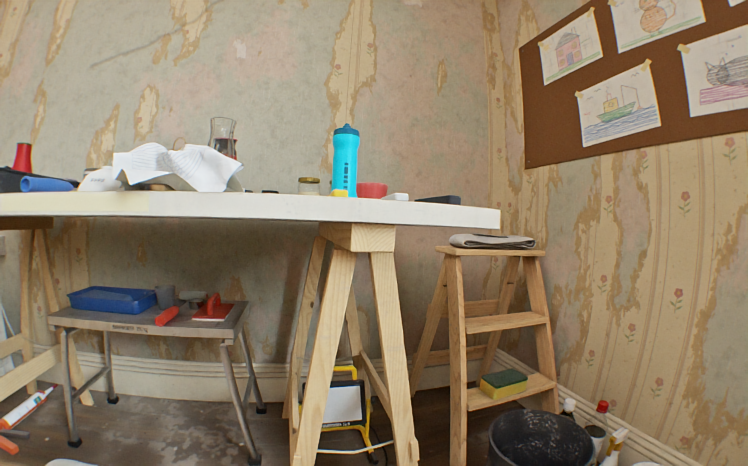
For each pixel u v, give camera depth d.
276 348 1.130
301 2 1.047
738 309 0.408
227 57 0.995
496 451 0.570
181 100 0.964
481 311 1.179
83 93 0.835
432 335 1.130
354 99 1.143
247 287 1.087
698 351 0.495
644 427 0.598
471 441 0.916
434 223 0.466
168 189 0.397
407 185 1.225
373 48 1.145
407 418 0.572
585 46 0.818
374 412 1.111
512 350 1.253
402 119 1.200
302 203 0.412
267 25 1.022
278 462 0.781
